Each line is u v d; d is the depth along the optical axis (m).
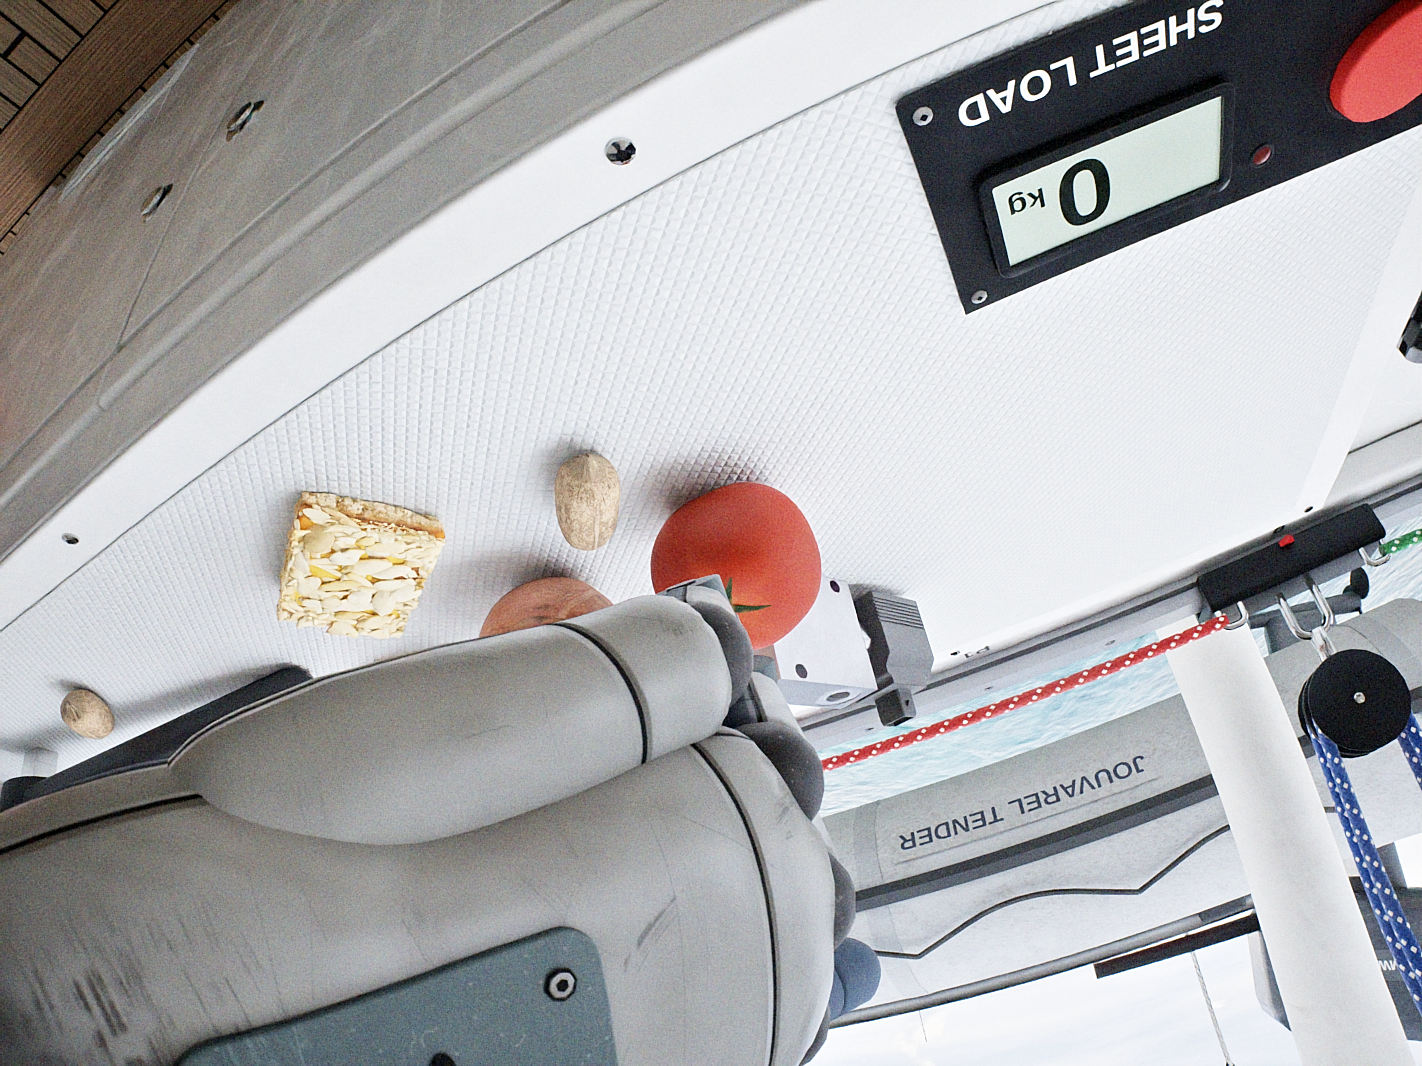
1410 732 0.421
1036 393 0.293
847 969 0.145
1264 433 0.351
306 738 0.067
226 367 0.216
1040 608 0.485
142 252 0.337
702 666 0.090
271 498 0.267
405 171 0.213
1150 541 0.432
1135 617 0.549
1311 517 0.497
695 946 0.078
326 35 0.353
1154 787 1.197
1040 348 0.271
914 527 0.365
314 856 0.061
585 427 0.268
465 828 0.071
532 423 0.261
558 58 0.201
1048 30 0.167
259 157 0.296
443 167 0.201
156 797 0.058
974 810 1.343
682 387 0.259
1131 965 1.573
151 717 0.410
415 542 0.280
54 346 0.363
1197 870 1.134
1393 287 0.269
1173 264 0.242
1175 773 1.191
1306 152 0.201
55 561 0.273
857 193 0.205
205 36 0.689
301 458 0.253
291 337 0.211
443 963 0.062
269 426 0.238
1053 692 0.537
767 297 0.232
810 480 0.318
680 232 0.207
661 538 0.294
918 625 0.410
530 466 0.280
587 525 0.276
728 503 0.282
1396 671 0.431
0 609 0.293
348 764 0.066
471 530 0.307
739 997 0.081
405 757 0.069
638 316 0.230
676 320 0.234
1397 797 1.026
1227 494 0.401
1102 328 0.266
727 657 0.096
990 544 0.395
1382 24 0.163
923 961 1.286
